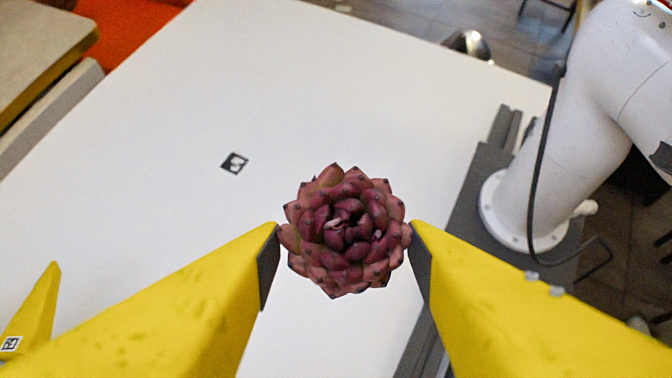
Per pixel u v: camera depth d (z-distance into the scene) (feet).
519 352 0.233
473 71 2.422
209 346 0.269
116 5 4.992
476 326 0.281
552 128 1.206
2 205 1.837
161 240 1.772
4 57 3.037
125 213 1.840
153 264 1.708
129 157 2.017
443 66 2.437
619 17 0.902
